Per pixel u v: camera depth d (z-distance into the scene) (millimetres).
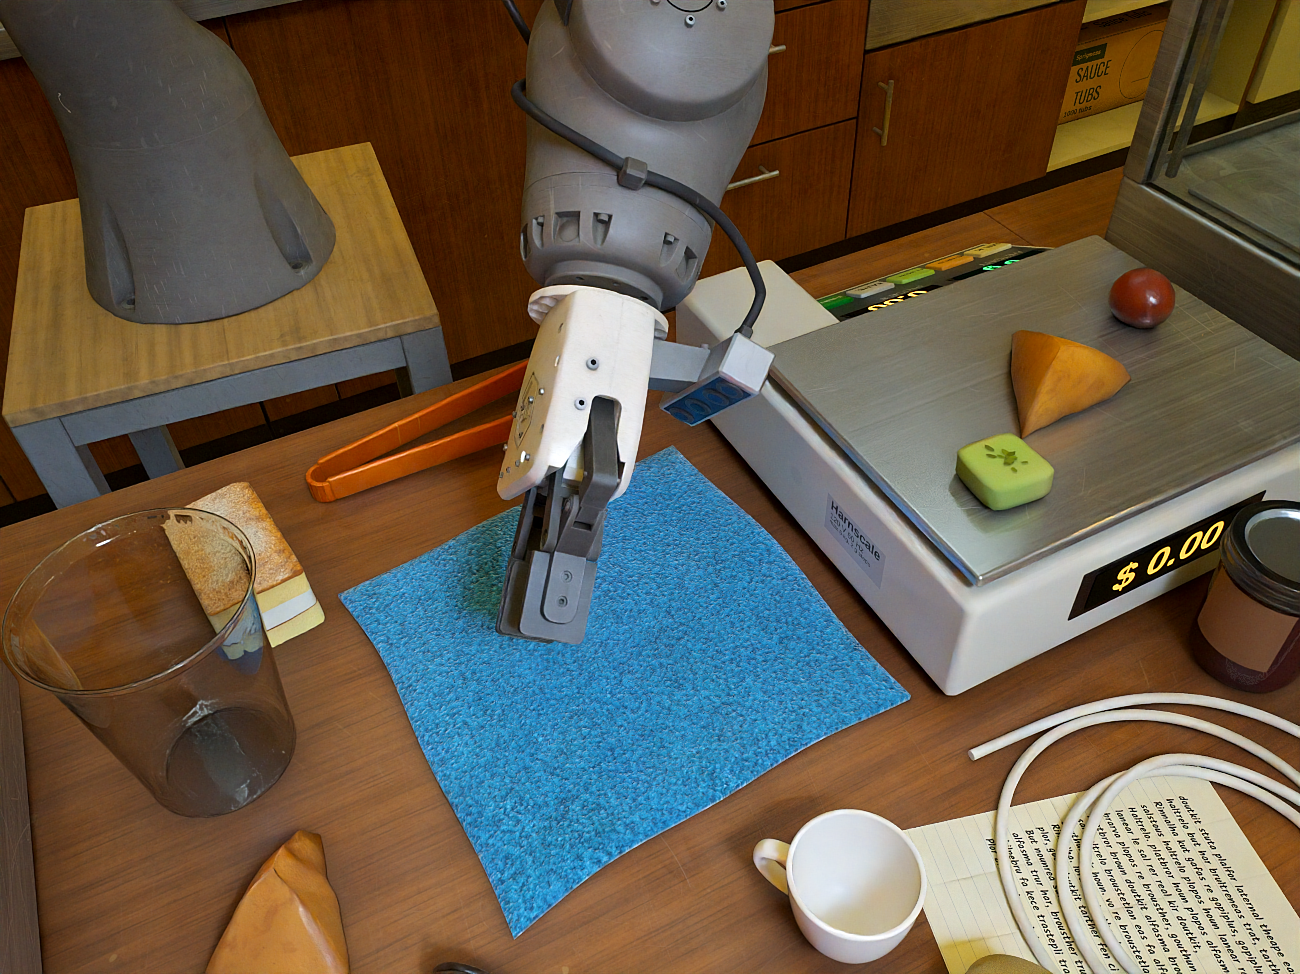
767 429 706
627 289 549
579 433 500
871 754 603
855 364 679
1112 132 2792
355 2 1678
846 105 2245
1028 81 2440
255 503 693
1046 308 715
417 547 731
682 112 520
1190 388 650
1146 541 599
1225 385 651
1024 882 546
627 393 513
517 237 2077
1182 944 520
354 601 691
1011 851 558
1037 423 622
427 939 536
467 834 571
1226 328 692
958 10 2225
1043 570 573
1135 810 572
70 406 923
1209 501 609
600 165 528
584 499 486
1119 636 656
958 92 2364
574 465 516
